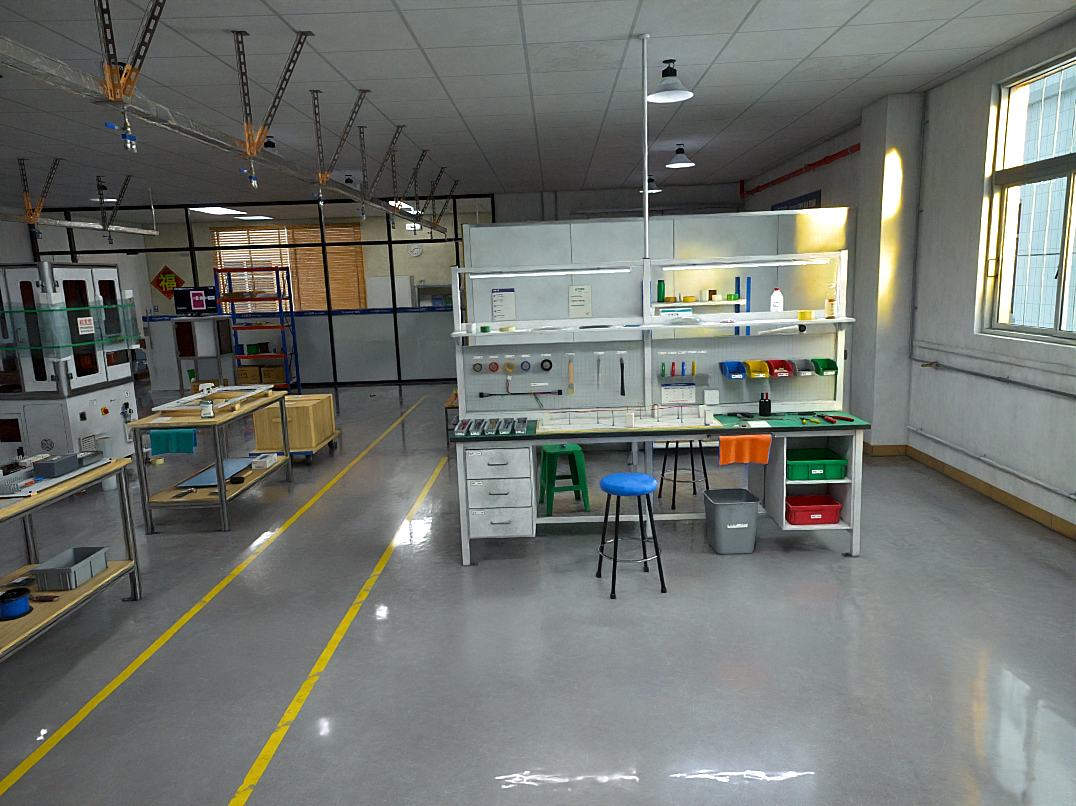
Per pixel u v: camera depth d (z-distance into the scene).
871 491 5.450
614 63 4.703
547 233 6.667
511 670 3.163
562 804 2.366
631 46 4.369
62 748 2.785
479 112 5.930
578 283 6.736
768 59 4.777
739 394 4.496
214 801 2.456
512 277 6.740
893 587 3.842
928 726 2.704
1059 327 4.567
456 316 4.441
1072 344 4.433
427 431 8.188
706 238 6.645
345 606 3.851
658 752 2.598
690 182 11.245
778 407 4.487
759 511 5.089
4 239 11.360
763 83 5.390
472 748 2.658
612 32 4.103
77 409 6.297
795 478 4.222
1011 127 5.083
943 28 4.342
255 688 3.115
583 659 3.230
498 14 3.756
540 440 4.187
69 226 8.162
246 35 3.946
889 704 2.840
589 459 6.678
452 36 4.066
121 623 3.782
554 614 3.663
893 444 6.408
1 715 3.025
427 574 4.220
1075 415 4.357
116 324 6.864
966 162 5.388
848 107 6.366
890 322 6.239
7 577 3.856
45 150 7.033
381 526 5.076
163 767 2.642
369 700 2.986
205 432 8.630
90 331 6.393
